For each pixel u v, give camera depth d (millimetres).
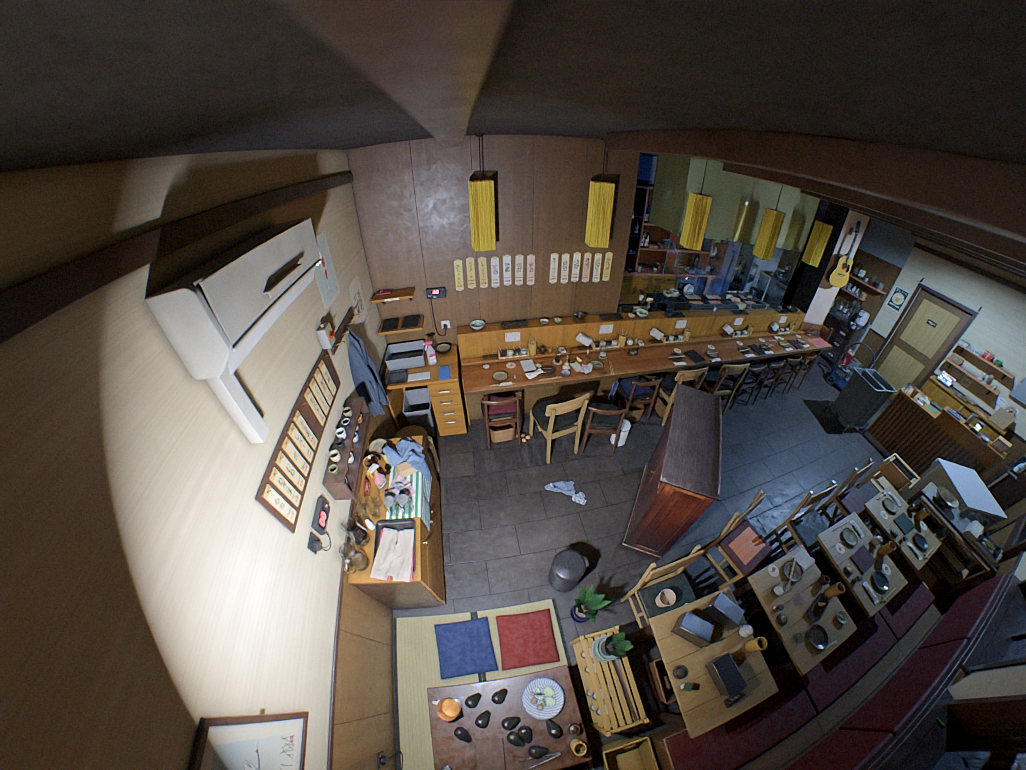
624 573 2257
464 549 2450
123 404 448
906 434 2558
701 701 1039
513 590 2180
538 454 3275
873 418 3445
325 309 1748
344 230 2067
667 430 2475
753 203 2848
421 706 1455
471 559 2381
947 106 167
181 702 360
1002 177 203
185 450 630
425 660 1713
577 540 2519
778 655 1527
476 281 2988
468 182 2283
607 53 367
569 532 2582
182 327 594
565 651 1794
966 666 581
